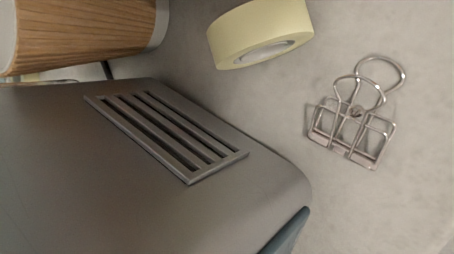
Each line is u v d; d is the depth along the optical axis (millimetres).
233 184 140
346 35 157
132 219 106
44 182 112
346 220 175
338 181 174
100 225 101
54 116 153
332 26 160
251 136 207
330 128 171
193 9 221
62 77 380
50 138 136
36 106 157
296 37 144
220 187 135
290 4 134
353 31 154
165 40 246
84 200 109
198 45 224
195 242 105
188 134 171
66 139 138
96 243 95
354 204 170
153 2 220
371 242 168
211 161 149
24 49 160
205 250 104
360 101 158
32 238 91
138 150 145
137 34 217
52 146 131
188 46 231
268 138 199
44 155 125
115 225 102
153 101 192
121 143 146
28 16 152
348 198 172
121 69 295
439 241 149
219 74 216
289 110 185
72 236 95
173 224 109
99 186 117
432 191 145
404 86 144
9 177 110
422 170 146
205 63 223
